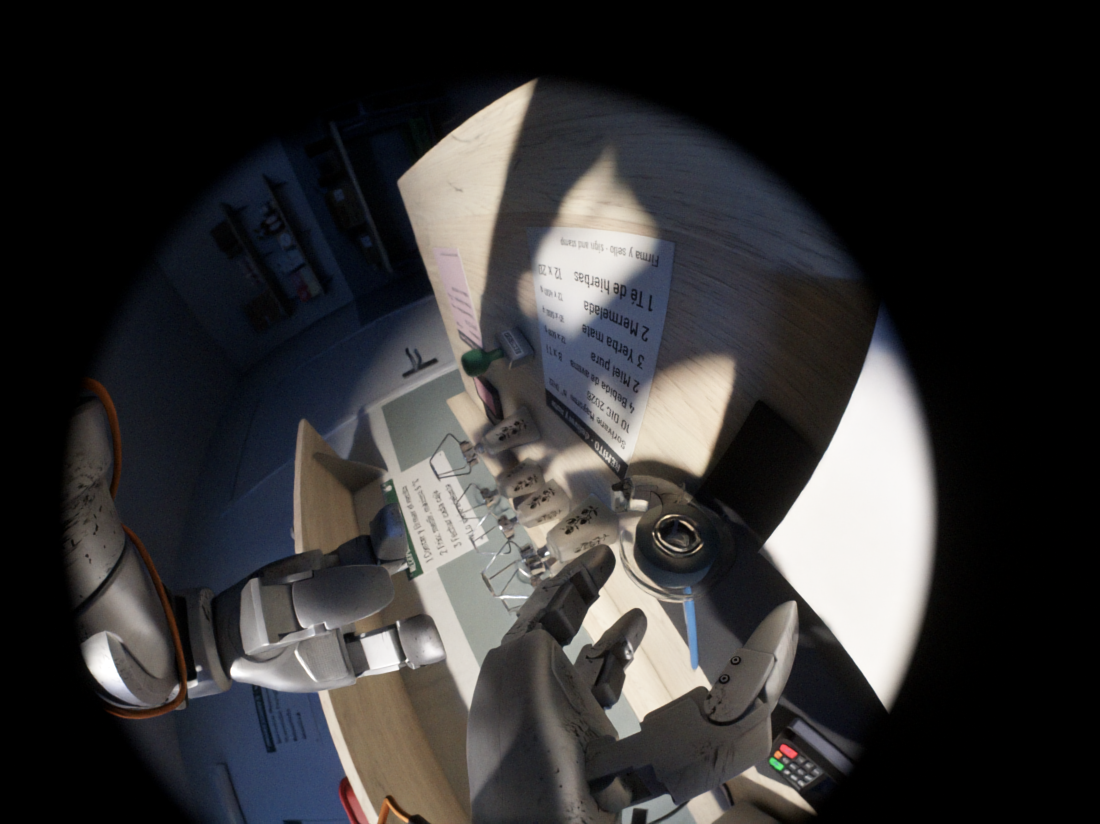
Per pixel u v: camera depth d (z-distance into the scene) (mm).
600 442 260
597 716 92
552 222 132
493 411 557
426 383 898
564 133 64
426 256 412
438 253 348
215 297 1164
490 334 373
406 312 1356
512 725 67
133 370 589
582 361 214
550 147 78
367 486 717
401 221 1537
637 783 57
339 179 945
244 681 89
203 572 711
